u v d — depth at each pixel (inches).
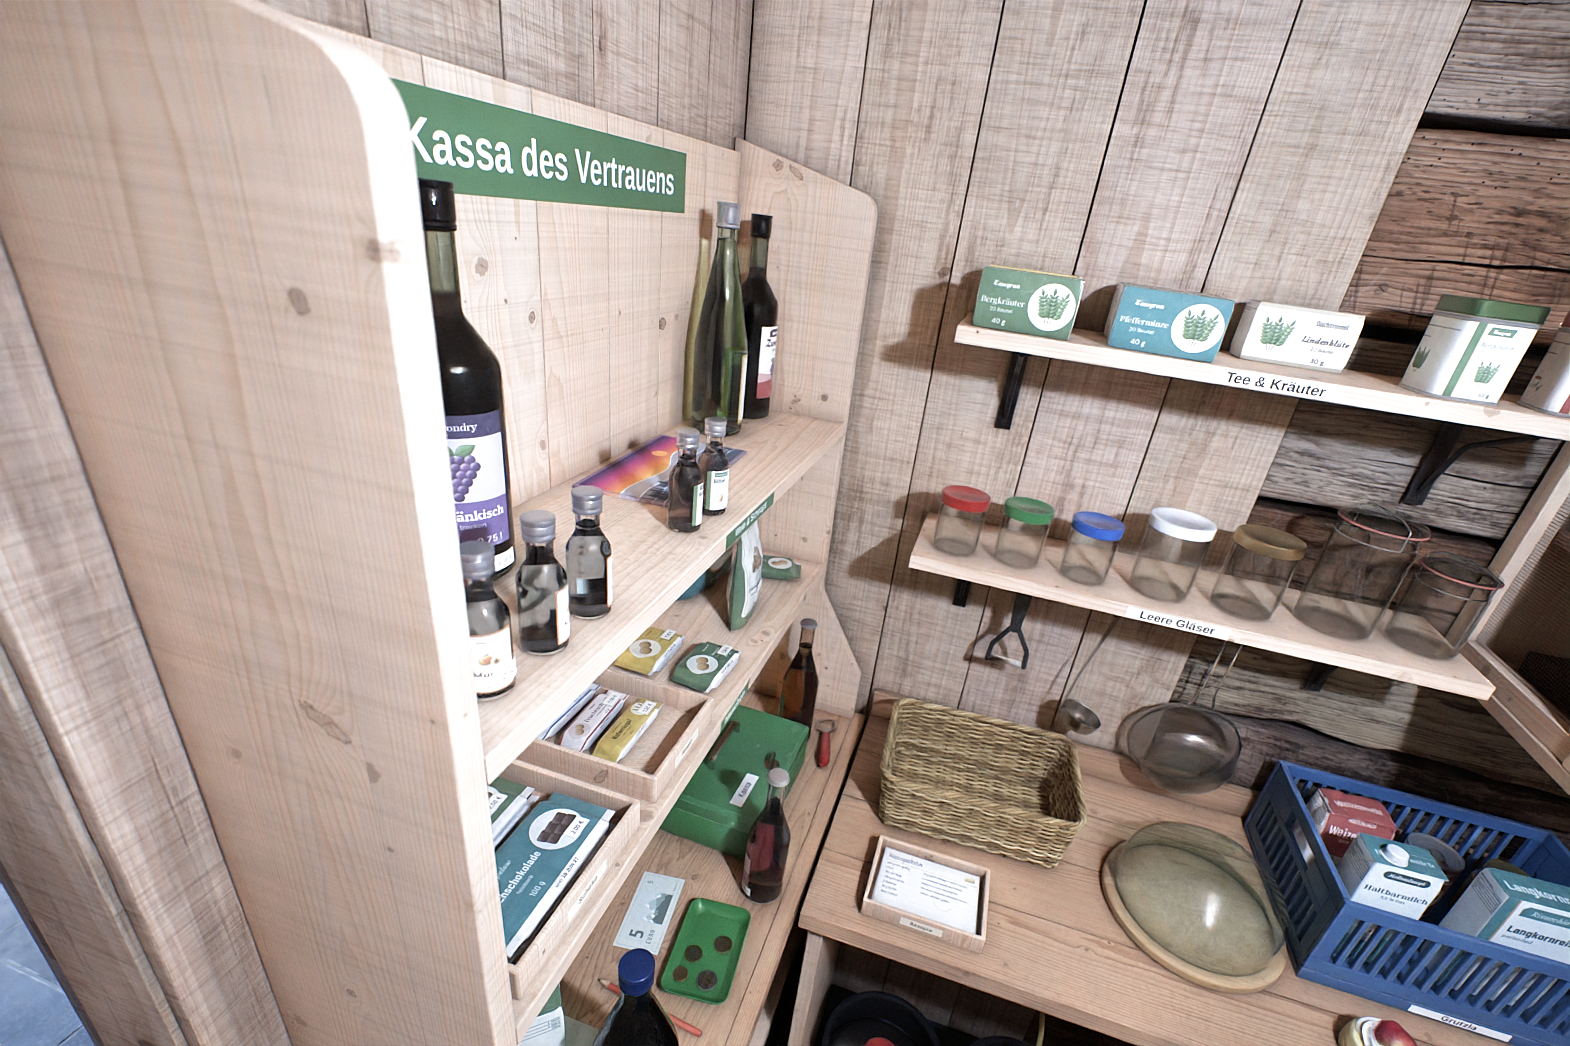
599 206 29.45
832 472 47.89
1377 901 38.78
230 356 12.26
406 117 10.45
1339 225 36.23
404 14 19.75
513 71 24.02
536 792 28.61
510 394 26.82
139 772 17.00
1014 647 51.09
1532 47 31.84
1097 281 40.35
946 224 41.38
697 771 43.99
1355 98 34.13
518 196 24.79
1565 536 37.24
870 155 41.07
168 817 17.93
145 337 12.65
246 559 14.32
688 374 41.47
